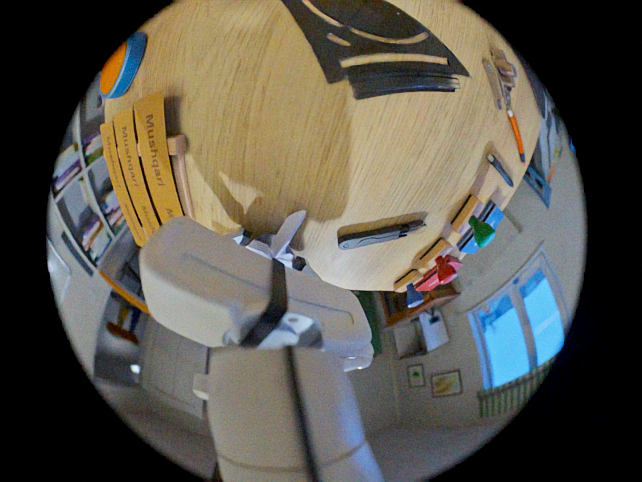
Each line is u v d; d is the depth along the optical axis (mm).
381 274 255
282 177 130
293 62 64
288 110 91
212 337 62
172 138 76
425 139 102
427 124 92
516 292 494
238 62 56
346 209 157
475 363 548
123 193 90
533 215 361
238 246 114
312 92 82
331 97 85
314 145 112
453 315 1067
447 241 190
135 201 104
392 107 87
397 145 110
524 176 373
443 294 1043
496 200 141
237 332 75
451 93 64
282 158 118
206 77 58
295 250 199
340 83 77
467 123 79
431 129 94
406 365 1368
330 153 117
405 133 101
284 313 74
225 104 79
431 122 90
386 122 96
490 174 113
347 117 96
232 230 170
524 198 451
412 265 244
